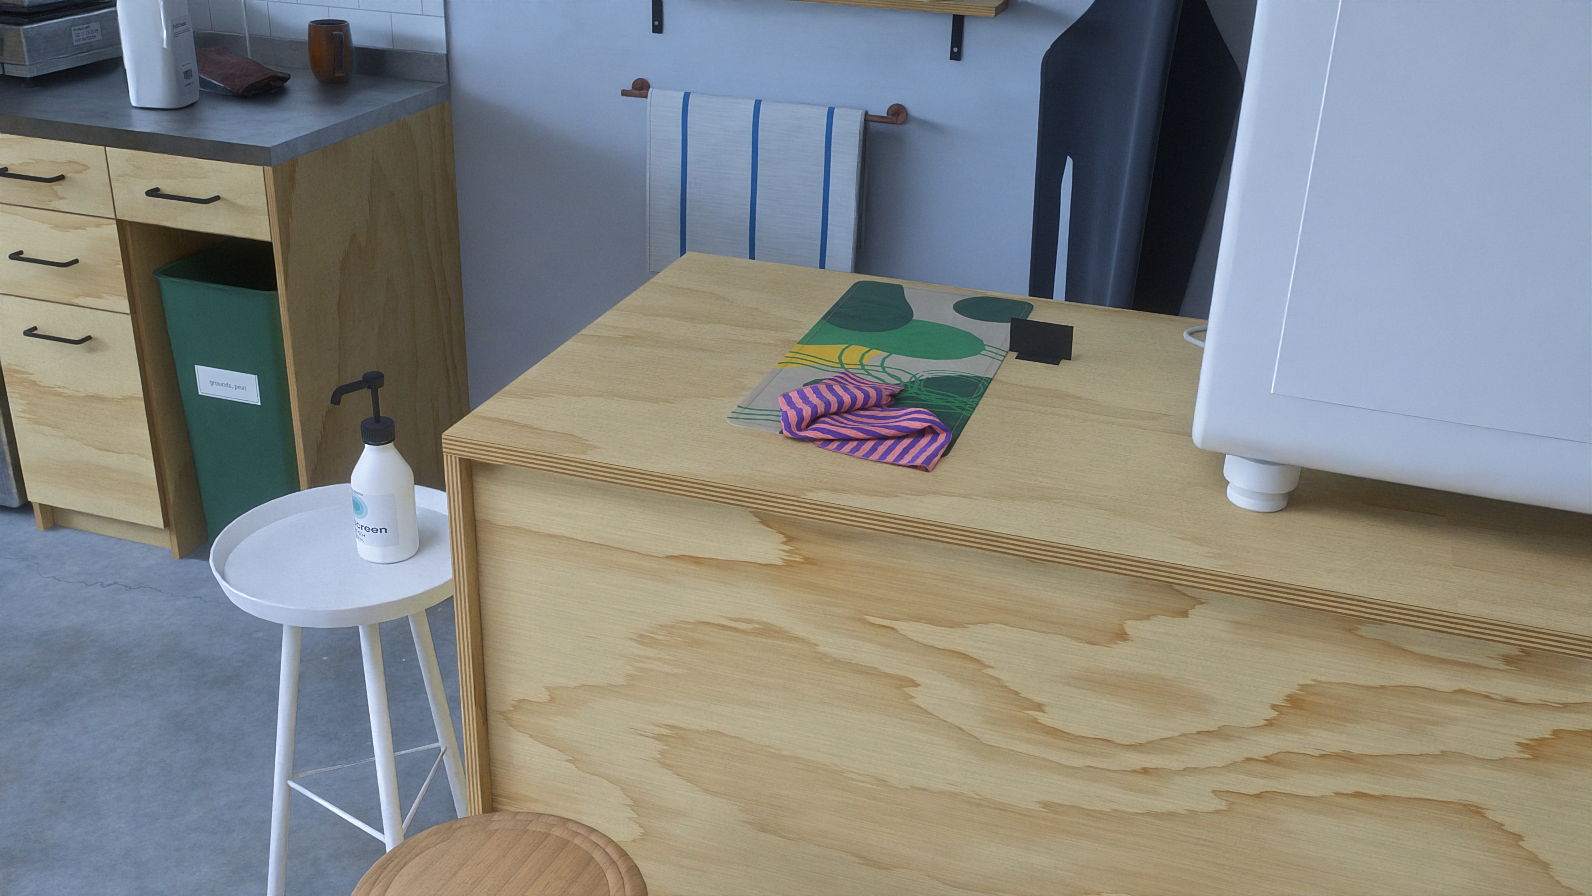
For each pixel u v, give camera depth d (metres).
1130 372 1.686
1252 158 1.233
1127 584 1.337
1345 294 1.245
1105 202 2.816
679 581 1.488
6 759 2.540
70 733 2.610
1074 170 2.866
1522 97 1.144
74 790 2.471
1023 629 1.387
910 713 1.462
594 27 3.061
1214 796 1.391
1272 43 1.195
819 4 2.898
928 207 2.985
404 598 1.709
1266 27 1.192
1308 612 1.293
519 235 3.302
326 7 3.227
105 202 2.838
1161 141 2.790
